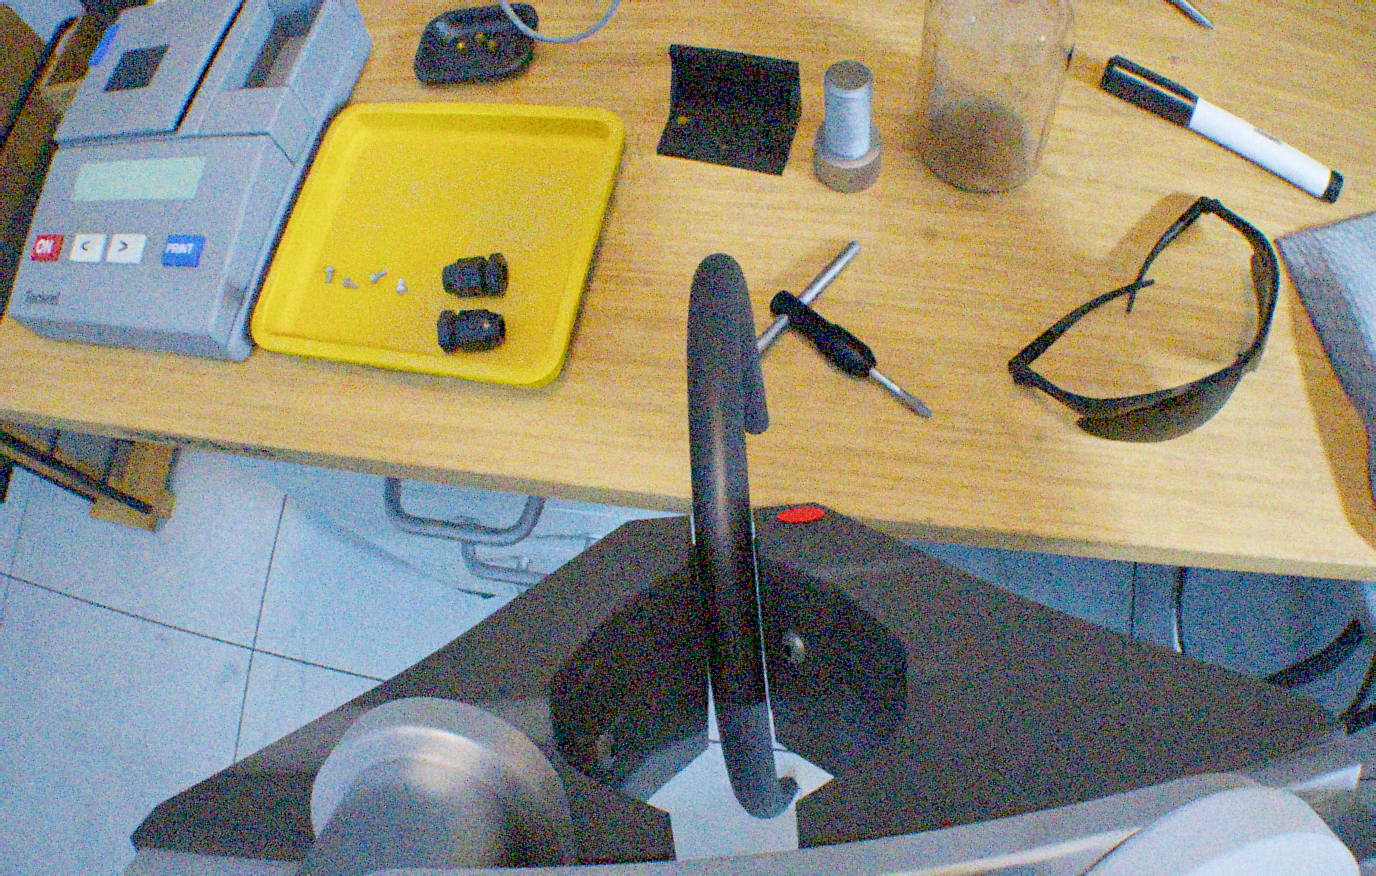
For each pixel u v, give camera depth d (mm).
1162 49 426
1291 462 354
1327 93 407
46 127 1094
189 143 418
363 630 1275
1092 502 362
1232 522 350
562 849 54
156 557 1356
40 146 1091
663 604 111
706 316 136
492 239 431
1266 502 350
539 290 419
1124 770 58
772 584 113
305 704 1251
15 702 1312
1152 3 437
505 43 472
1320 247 374
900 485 375
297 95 428
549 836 53
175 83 426
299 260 437
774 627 114
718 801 1146
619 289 418
